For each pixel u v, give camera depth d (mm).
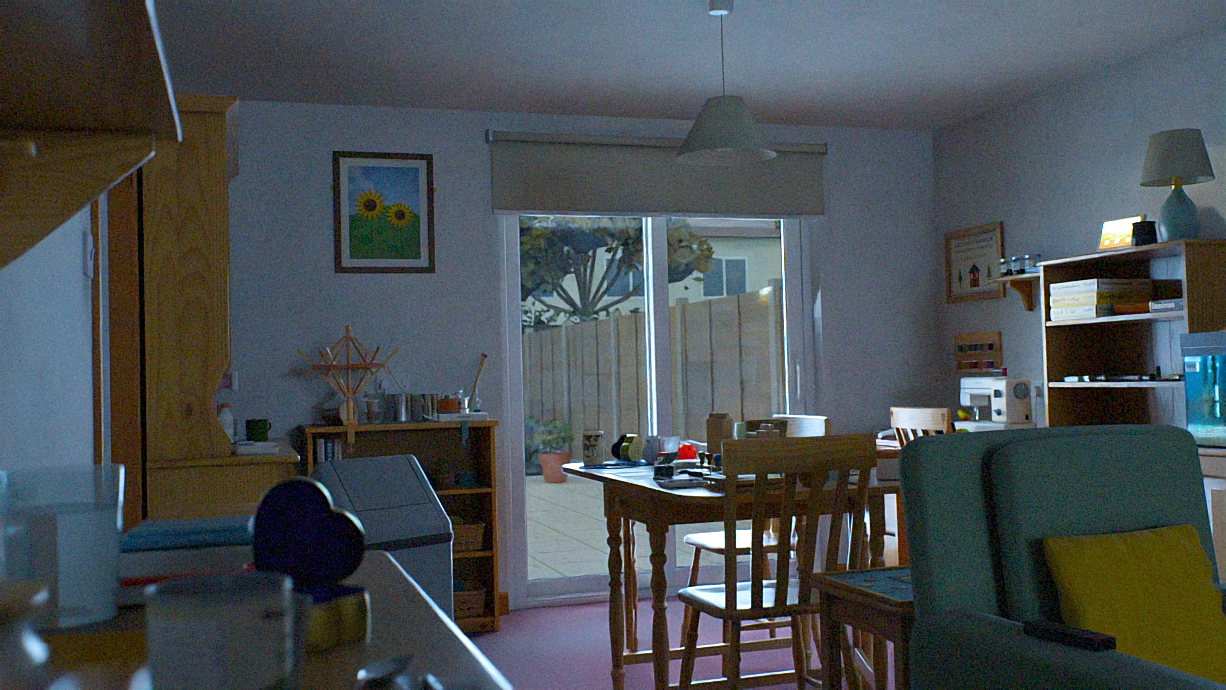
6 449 1489
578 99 5204
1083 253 5032
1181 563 2208
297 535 1060
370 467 3401
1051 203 5223
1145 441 2378
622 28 4162
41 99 1238
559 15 3993
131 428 3299
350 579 1315
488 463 5055
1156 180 4410
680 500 3150
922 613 2296
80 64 1110
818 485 3061
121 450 3289
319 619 960
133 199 3327
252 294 5039
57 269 1942
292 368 5079
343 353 5147
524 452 5553
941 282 6048
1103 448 2335
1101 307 4531
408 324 5239
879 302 5974
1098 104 4929
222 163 3541
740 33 4262
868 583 2751
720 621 5052
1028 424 5013
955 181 5915
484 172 5370
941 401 6065
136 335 3319
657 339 5703
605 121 5558
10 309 1532
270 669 631
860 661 3565
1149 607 2144
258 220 5057
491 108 5332
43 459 1770
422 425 4873
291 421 5070
